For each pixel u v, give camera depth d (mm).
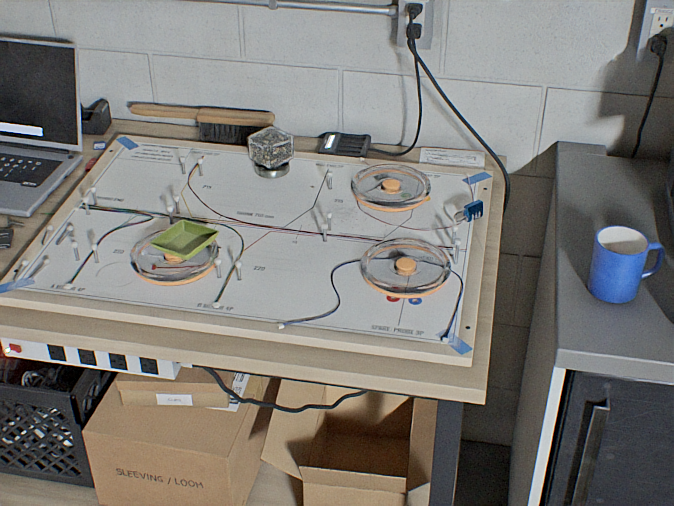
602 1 1676
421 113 1772
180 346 1406
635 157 1840
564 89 1788
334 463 1999
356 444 2043
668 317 1399
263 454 1761
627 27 1694
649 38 1649
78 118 1821
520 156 1889
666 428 1454
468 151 1892
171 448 1757
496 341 2183
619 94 1771
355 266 1541
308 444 1838
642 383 1411
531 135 1857
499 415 2324
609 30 1704
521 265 2048
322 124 1937
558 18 1710
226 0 1790
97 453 1819
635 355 1330
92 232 1623
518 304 2107
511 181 1927
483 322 1451
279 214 1670
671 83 1739
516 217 1975
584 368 1352
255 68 1891
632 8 1672
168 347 1404
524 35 1741
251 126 1924
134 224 1640
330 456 2015
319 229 1631
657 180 1724
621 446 1495
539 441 1520
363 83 1863
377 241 1601
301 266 1542
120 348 1424
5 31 1955
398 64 1825
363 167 1805
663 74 1732
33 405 1820
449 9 1740
